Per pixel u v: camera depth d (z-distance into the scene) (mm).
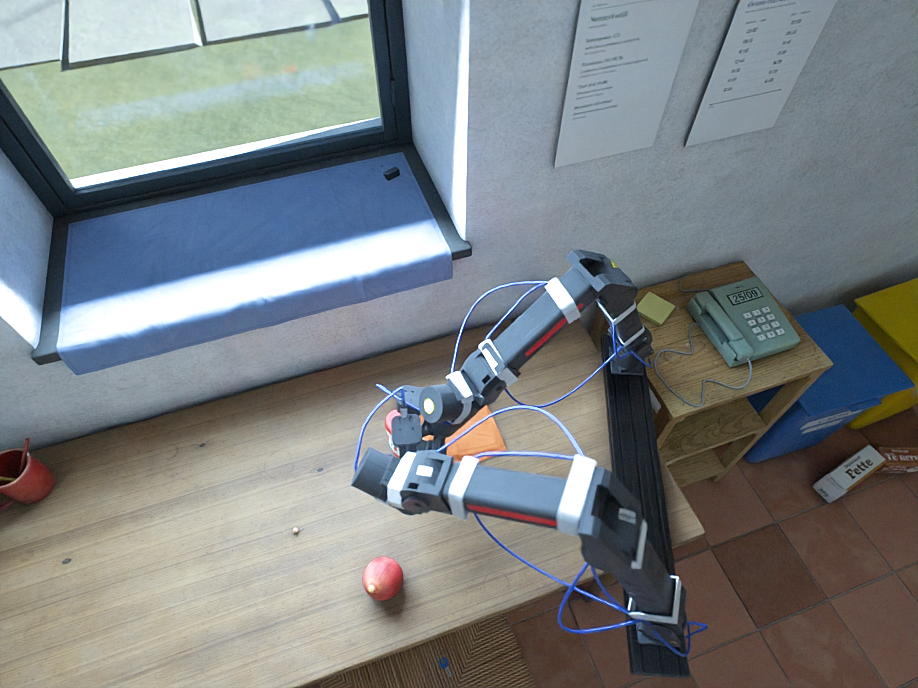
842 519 1842
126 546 1069
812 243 1609
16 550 1066
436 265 1138
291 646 969
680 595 857
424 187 1252
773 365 1333
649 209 1254
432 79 1043
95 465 1166
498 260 1223
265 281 1092
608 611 1687
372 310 1216
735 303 1375
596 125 1006
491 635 1235
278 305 1079
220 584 1029
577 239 1254
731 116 1098
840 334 1737
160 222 1192
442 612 999
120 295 1075
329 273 1099
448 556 1055
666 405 1273
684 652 932
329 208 1213
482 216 1105
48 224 1174
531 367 1299
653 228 1312
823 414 1660
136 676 944
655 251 1387
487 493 711
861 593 1711
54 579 1035
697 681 1580
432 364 1306
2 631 986
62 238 1168
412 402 1001
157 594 1019
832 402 1598
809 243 1604
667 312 1415
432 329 1340
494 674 1190
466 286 1257
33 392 1076
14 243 1021
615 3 836
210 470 1158
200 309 1049
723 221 1382
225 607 1006
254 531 1085
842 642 1634
